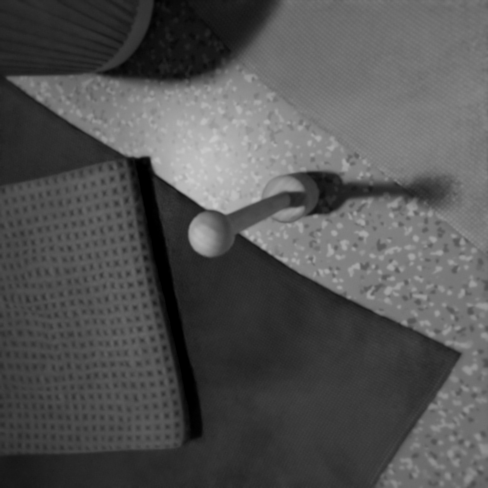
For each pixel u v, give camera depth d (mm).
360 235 215
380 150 204
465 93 191
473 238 198
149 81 237
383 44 197
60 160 261
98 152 252
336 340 226
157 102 237
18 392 285
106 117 249
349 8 199
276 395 243
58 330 267
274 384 242
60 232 254
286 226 226
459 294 205
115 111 246
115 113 246
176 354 250
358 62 201
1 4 146
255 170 226
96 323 256
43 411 280
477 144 192
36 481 311
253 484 256
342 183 213
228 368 249
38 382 278
